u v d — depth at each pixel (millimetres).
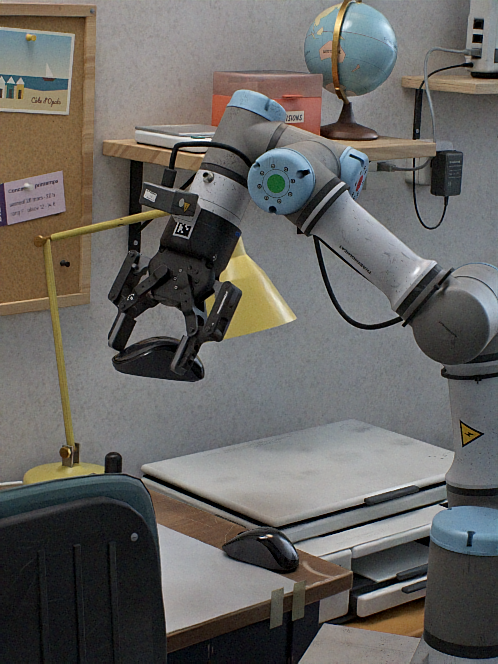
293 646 1790
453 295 1449
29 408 2084
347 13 2180
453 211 2641
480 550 1448
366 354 2552
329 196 1473
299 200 1462
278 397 2423
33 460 2106
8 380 2050
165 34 2124
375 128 2461
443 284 1461
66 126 2020
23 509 1371
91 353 2141
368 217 1484
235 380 2349
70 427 2028
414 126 2448
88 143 2044
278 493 2048
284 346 2411
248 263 1863
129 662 1454
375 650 1673
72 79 2012
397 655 1663
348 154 1575
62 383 2018
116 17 2059
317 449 2248
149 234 2173
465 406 1563
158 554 1490
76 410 2142
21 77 1955
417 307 1457
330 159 1541
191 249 1570
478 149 2656
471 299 1447
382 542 2013
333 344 2490
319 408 2496
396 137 2501
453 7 2538
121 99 2092
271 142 1586
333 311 2475
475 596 1459
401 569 2055
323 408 2503
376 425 2606
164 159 1992
